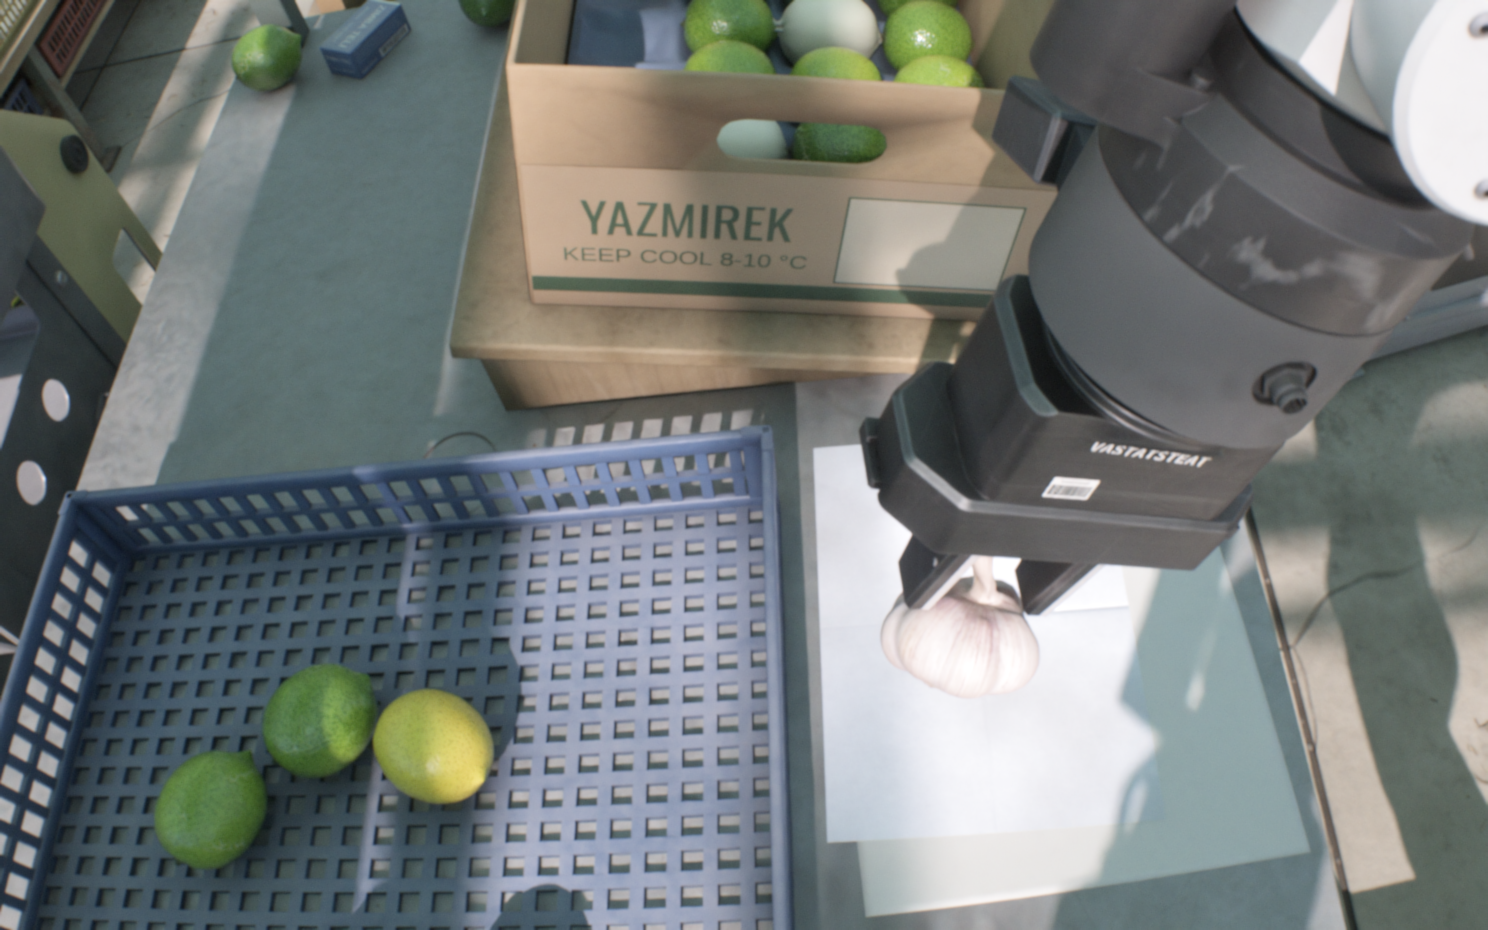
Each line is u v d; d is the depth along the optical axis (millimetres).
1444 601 1425
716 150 585
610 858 571
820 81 550
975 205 618
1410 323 1560
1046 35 238
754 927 540
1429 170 186
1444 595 1429
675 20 802
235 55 954
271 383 788
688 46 781
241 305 838
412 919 561
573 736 607
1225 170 227
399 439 744
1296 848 527
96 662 667
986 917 532
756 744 593
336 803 601
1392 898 1232
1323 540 1500
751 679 613
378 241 855
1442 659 1382
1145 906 524
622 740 603
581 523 683
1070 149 333
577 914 553
